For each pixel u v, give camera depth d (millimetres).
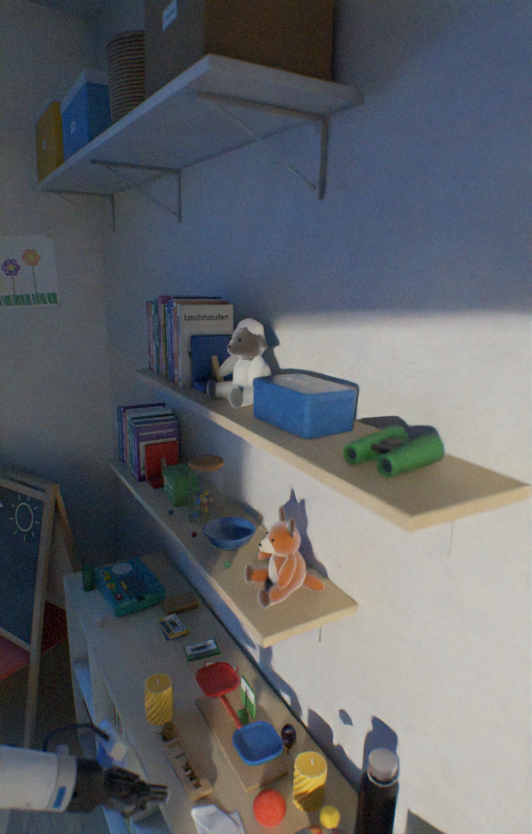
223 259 1459
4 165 2194
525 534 765
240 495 1541
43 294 2399
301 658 1349
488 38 717
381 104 901
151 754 1263
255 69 823
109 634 1677
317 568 1237
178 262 1730
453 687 918
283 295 1226
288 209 1170
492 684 845
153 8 991
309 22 903
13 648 2113
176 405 1903
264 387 986
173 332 1315
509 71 697
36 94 2183
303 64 918
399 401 947
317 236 1094
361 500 706
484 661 854
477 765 888
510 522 784
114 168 1628
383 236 935
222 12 830
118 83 1220
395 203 903
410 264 890
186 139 1240
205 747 1288
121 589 1820
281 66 900
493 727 851
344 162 999
